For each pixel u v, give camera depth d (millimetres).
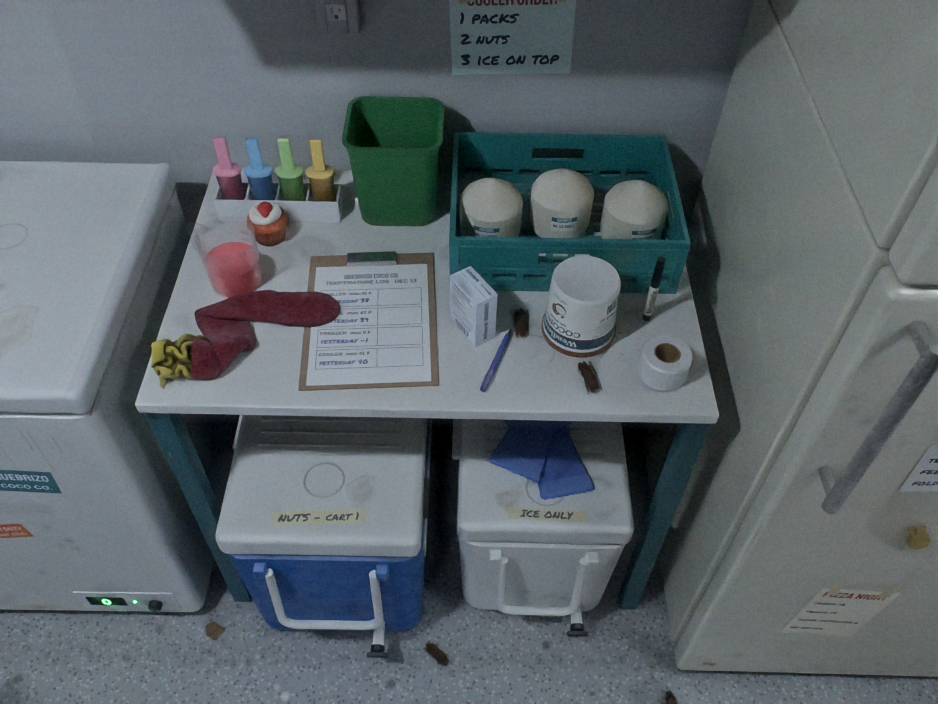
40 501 1487
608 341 1391
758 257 1328
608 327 1359
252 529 1527
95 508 1504
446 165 1698
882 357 989
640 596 1863
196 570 1803
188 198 1776
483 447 1693
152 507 1542
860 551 1360
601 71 1531
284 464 1617
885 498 1233
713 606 1543
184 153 1687
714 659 1733
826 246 1078
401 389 1342
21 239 1458
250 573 1617
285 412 1328
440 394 1336
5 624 1887
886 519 1280
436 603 1925
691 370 1372
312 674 1820
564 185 1481
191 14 1462
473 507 1605
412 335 1410
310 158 1690
